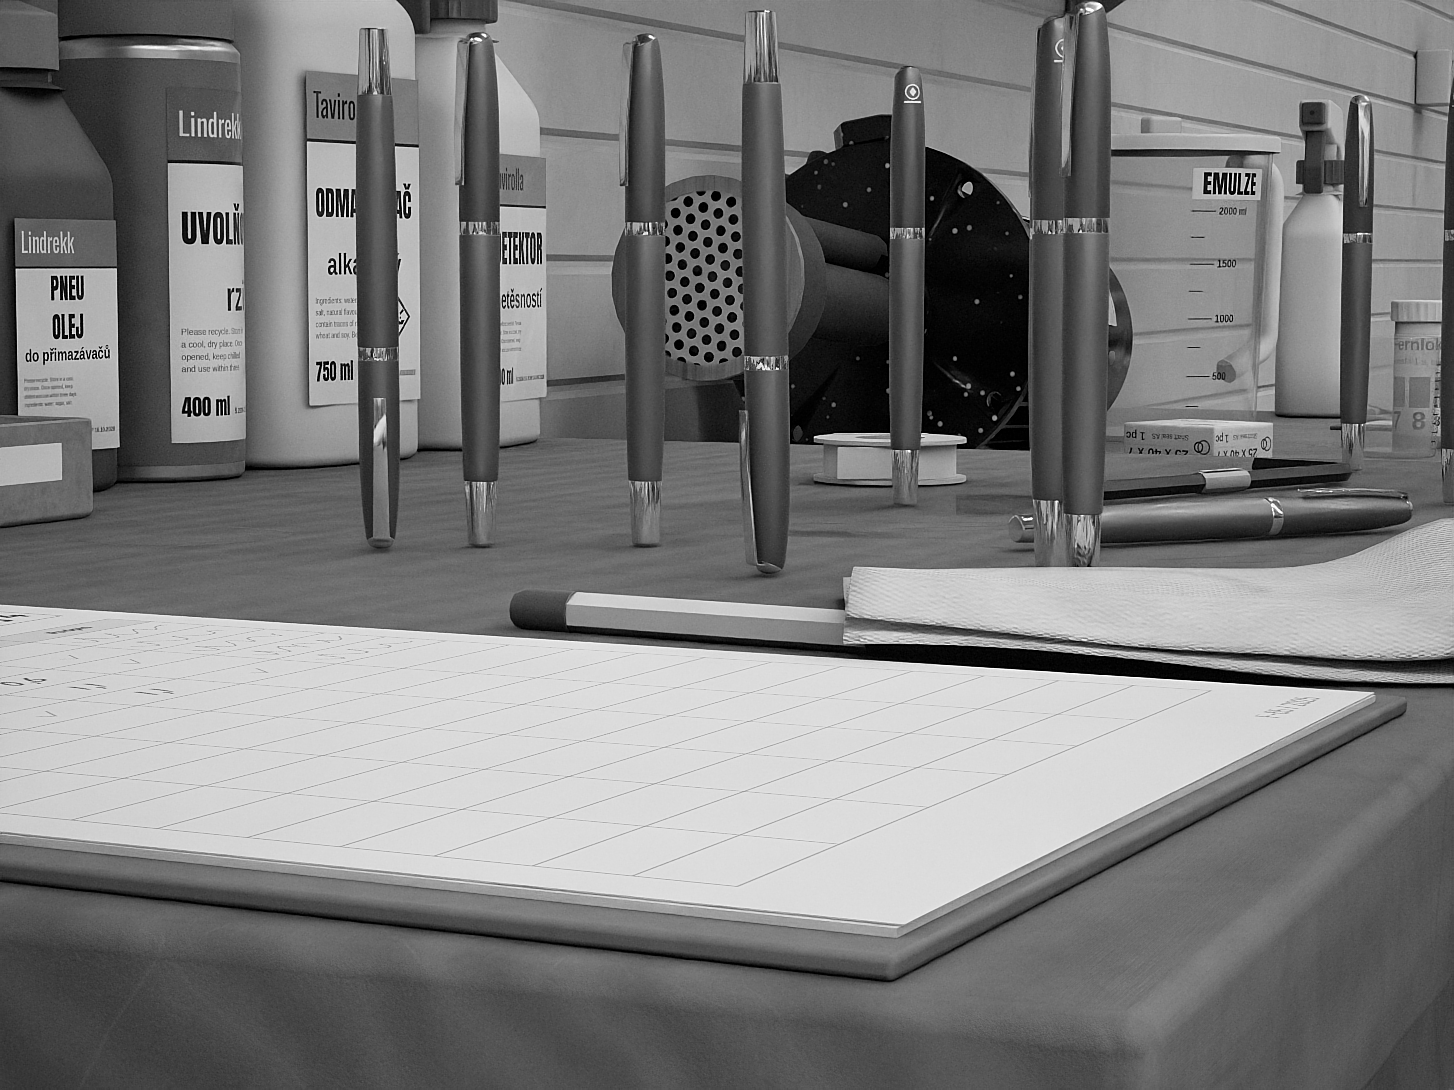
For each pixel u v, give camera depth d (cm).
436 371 126.0
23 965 37.6
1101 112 72.9
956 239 162.8
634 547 84.9
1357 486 108.6
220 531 89.4
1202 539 86.8
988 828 40.8
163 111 107.0
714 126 174.5
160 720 50.1
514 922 36.0
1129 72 256.5
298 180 114.4
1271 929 37.8
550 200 155.2
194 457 108.6
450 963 35.5
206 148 108.0
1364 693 53.6
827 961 34.3
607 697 52.8
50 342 101.0
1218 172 199.8
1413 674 57.8
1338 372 233.4
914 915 35.4
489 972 35.3
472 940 36.0
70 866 38.8
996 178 224.6
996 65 222.7
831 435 110.9
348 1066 36.0
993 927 36.7
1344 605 59.7
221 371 109.1
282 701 52.2
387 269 82.4
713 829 40.7
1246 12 294.8
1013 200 227.8
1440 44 395.8
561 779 44.5
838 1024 33.7
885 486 107.9
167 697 52.7
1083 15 72.8
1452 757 50.5
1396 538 71.2
